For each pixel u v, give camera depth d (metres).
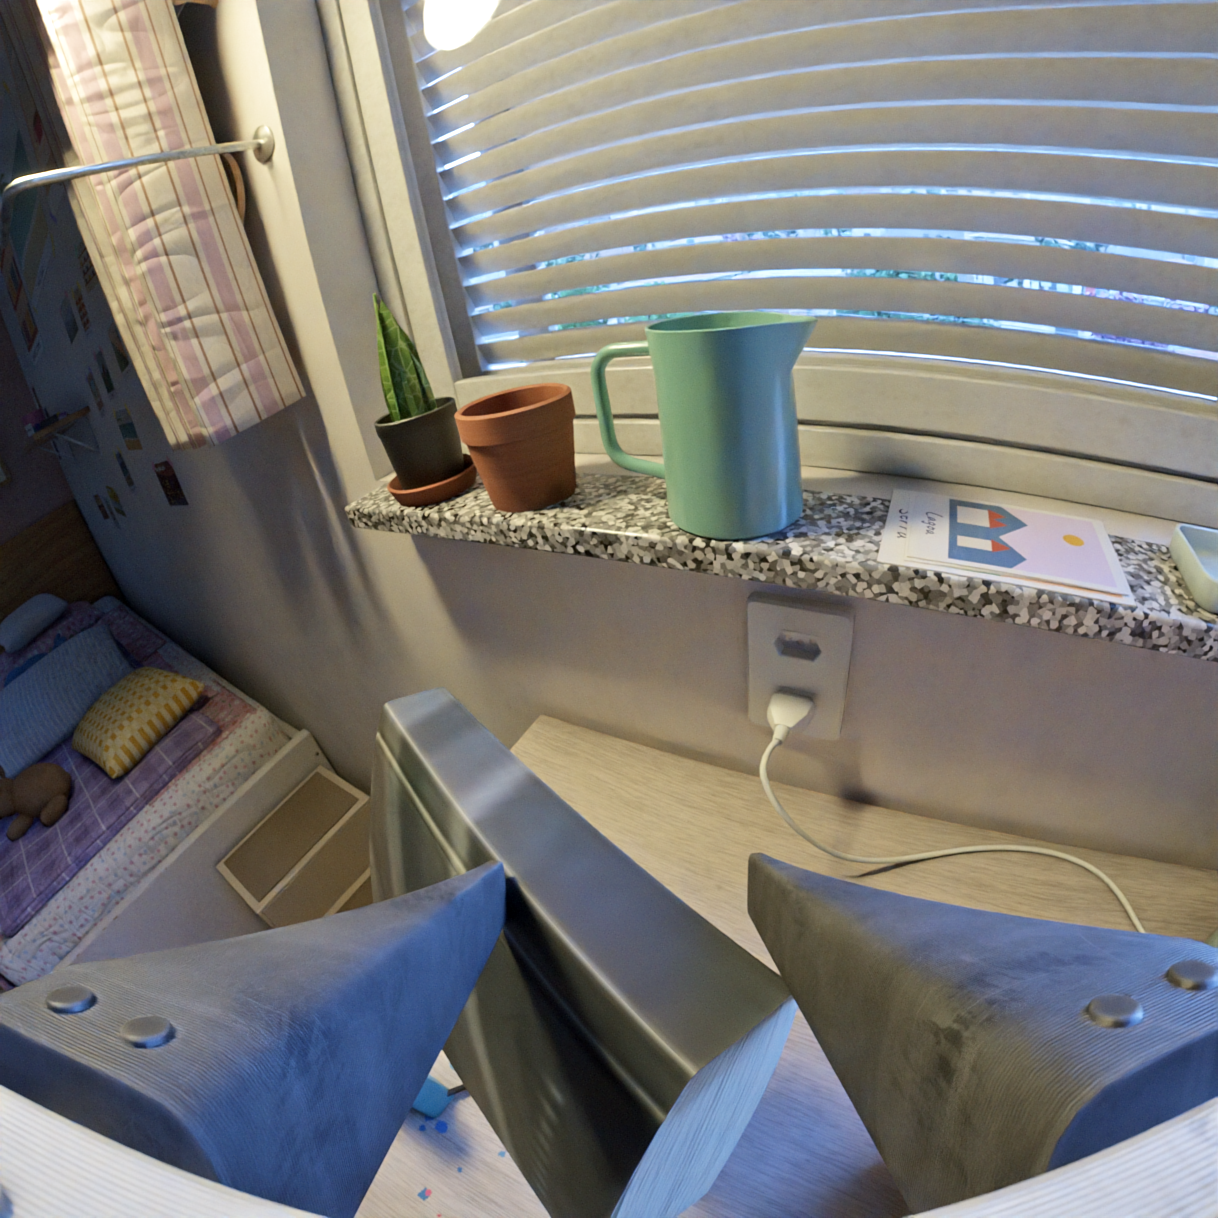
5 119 0.624
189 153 0.322
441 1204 0.228
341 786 1.168
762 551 0.317
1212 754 0.250
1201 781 0.262
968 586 0.258
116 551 1.756
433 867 0.156
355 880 1.113
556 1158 0.094
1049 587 0.236
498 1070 0.120
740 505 0.315
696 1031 0.079
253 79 0.338
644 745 0.575
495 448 0.384
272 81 0.333
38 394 1.522
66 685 1.167
